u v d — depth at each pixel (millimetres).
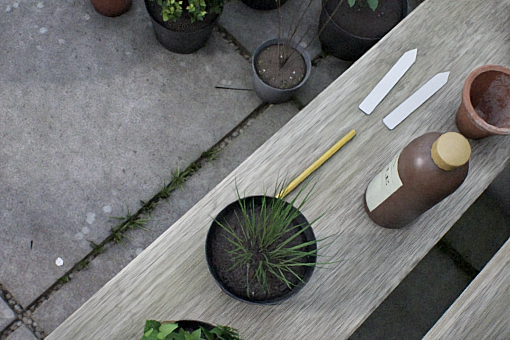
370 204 762
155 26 1276
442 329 542
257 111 1352
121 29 1354
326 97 831
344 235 779
